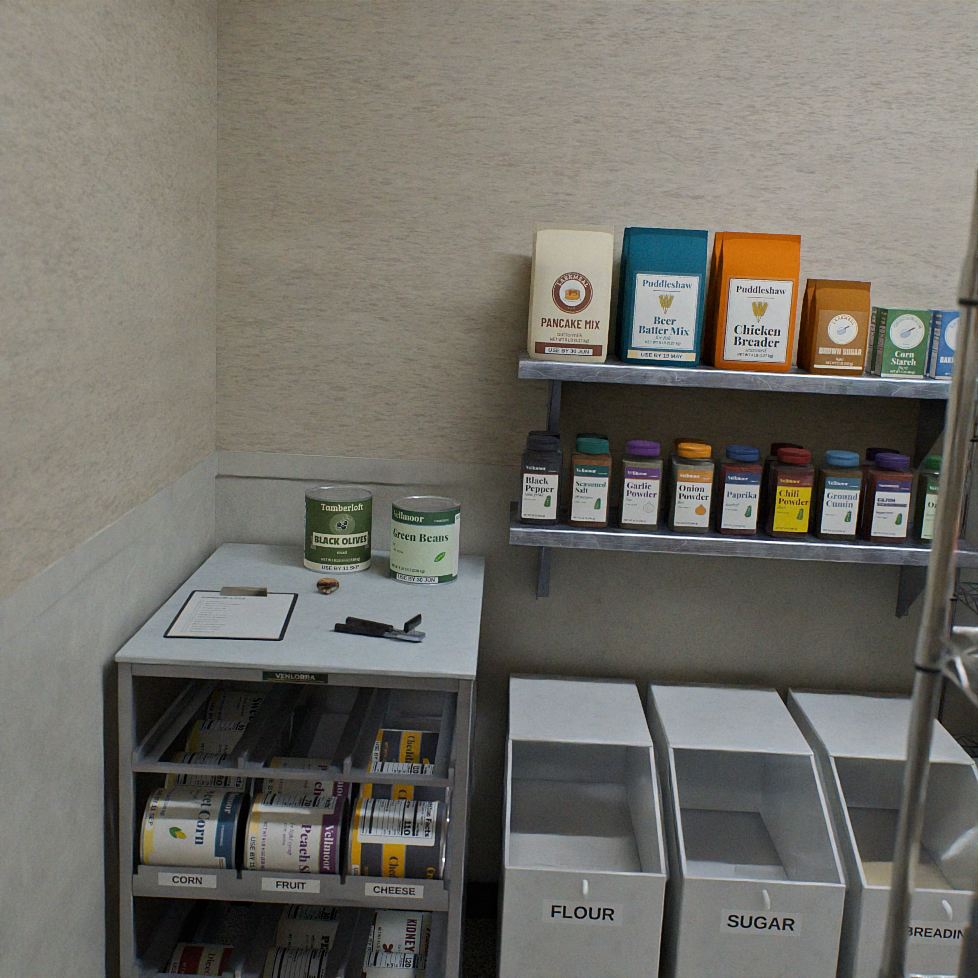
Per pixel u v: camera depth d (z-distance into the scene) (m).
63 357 1.998
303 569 2.899
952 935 2.473
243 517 3.120
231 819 2.355
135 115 2.312
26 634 1.902
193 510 2.897
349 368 3.044
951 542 1.272
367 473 3.087
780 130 2.921
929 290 2.988
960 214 2.953
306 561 2.900
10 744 1.862
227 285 3.009
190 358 2.798
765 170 2.939
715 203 2.955
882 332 2.762
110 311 2.222
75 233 2.025
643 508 2.826
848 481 2.808
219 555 2.985
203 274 2.879
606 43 2.889
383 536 3.124
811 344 2.763
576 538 2.810
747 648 3.168
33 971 2.013
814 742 2.876
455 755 2.300
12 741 1.869
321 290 3.008
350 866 2.345
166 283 2.573
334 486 2.982
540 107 2.918
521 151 2.938
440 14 2.882
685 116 2.918
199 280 2.844
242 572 2.848
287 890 2.355
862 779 3.192
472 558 3.076
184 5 2.609
